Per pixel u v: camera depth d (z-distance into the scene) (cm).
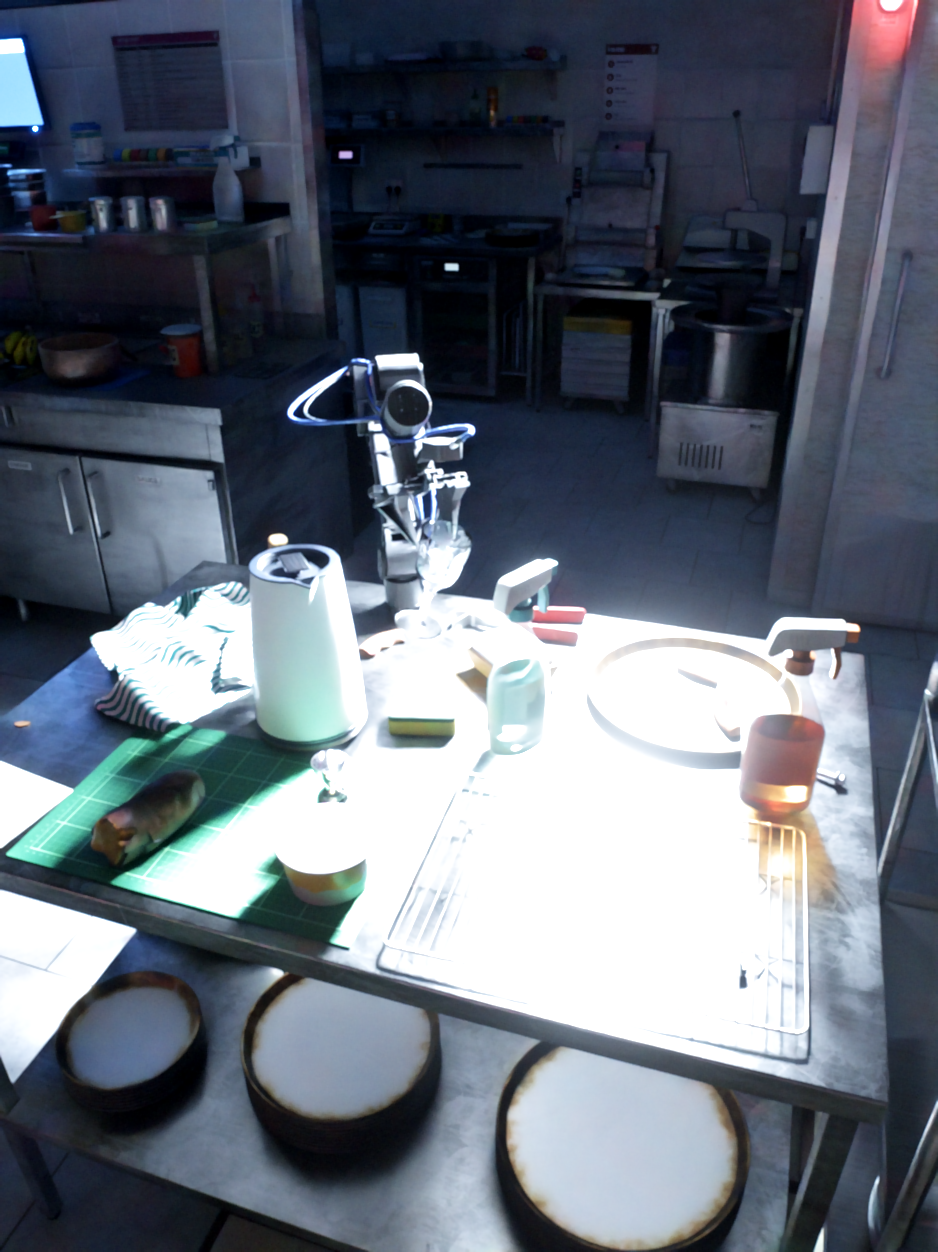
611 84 537.7
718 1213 125.4
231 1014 162.3
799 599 352.8
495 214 592.3
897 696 301.0
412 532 140.0
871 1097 84.7
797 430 324.6
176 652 150.0
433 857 112.8
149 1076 146.3
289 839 110.0
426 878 109.8
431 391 605.5
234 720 137.6
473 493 453.9
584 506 438.7
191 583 175.7
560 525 420.2
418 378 141.4
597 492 453.5
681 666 146.5
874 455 312.1
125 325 367.2
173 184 335.9
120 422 288.1
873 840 114.2
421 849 114.0
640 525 419.4
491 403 581.3
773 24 500.0
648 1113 138.6
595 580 373.6
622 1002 94.5
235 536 295.6
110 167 326.1
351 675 129.1
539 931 102.7
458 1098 148.3
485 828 117.1
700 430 428.1
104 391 289.2
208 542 294.1
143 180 338.7
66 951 214.7
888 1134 119.3
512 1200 129.8
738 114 423.1
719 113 528.0
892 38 264.5
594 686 143.1
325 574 121.3
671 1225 124.3
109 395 285.2
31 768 128.1
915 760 139.6
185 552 298.8
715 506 437.4
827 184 315.5
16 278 374.8
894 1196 112.3
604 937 101.8
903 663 318.1
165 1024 154.7
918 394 299.0
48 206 306.9
